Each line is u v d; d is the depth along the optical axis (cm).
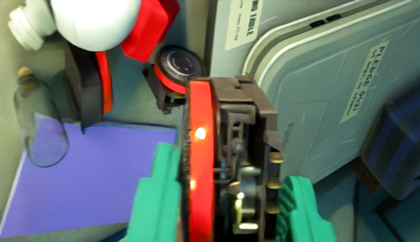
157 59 48.0
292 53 52.6
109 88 40.2
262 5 50.7
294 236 14.4
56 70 43.8
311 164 78.3
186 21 50.7
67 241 62.4
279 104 57.8
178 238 74.5
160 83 47.5
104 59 39.9
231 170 15.8
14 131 45.2
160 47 50.6
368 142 87.3
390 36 66.1
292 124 63.8
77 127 48.8
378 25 61.5
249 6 49.4
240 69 55.6
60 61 43.5
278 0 51.9
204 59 52.3
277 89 55.1
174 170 15.4
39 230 55.5
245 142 16.1
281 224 16.9
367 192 136.5
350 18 58.3
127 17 29.3
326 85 62.9
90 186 56.4
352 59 63.0
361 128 83.0
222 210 19.2
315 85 60.8
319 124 69.7
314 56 55.8
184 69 48.4
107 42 29.7
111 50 46.5
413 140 76.7
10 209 50.1
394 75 76.8
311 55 55.2
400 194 83.9
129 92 52.0
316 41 54.5
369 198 135.0
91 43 29.3
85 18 27.7
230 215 18.7
